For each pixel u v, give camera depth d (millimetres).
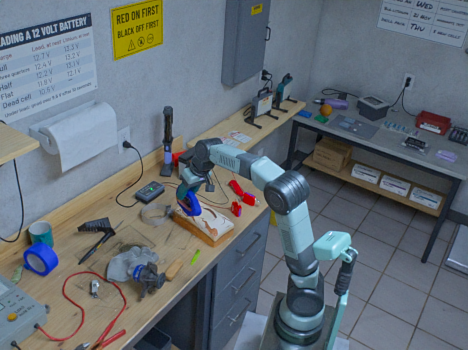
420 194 3335
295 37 3250
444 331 2741
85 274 1705
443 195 3482
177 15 2096
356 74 3540
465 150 3024
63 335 1487
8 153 1326
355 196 3798
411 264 3189
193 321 2199
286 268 3058
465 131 3161
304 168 4083
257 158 1344
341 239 1204
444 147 3033
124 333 1501
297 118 3219
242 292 2320
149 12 1931
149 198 2055
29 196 1751
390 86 3437
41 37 1544
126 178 2177
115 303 1608
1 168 1602
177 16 2098
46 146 1649
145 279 1570
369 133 3101
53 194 1851
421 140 3087
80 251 1798
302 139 4063
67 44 1642
